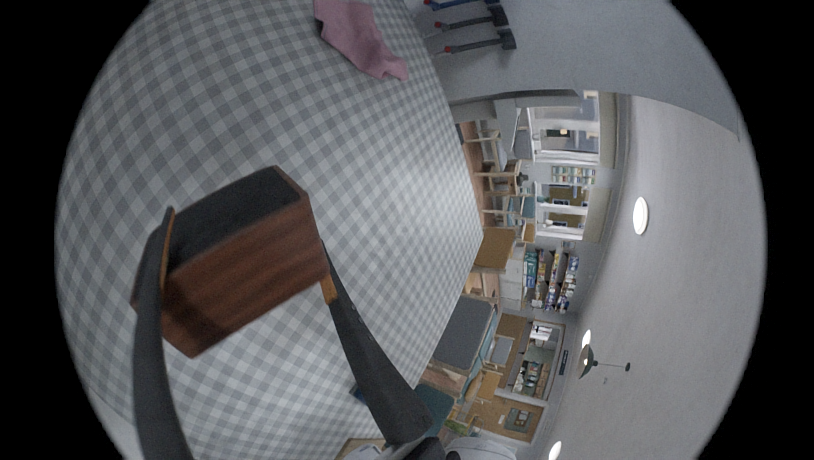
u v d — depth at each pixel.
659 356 0.780
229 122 0.208
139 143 0.097
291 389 0.330
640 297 1.460
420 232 0.638
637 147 1.511
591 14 0.268
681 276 0.735
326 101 0.333
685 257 0.701
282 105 0.269
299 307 0.349
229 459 0.176
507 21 0.451
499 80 0.735
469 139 2.823
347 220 0.421
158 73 0.076
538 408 3.715
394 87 0.470
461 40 0.658
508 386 4.398
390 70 0.411
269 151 0.273
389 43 0.422
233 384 0.235
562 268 4.165
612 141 1.945
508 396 4.203
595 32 0.325
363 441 0.490
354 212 0.433
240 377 0.248
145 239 0.132
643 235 1.558
